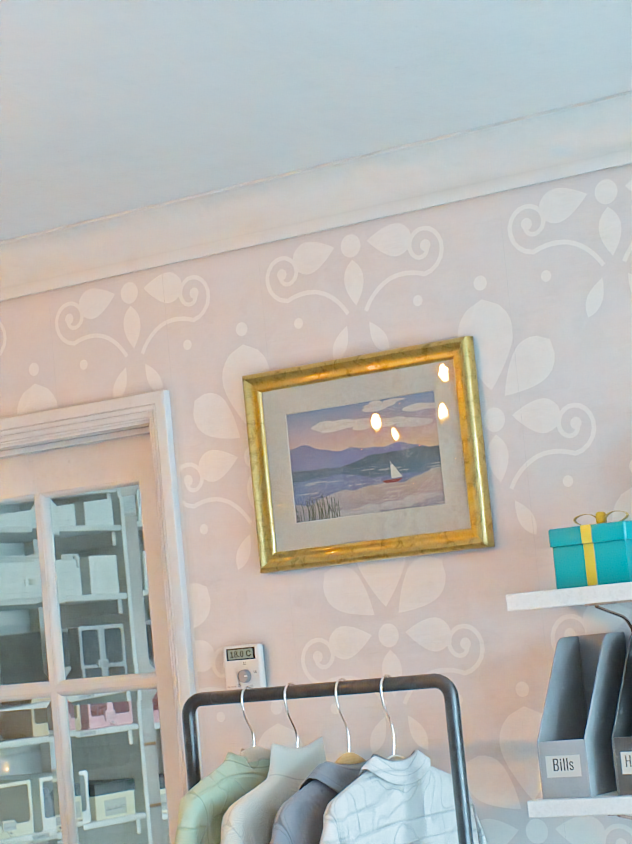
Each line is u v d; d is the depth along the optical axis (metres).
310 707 4.042
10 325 4.486
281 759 3.633
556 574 3.560
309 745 3.703
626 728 3.522
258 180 4.035
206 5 2.908
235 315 4.167
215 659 4.167
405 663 3.931
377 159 3.921
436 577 3.900
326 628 4.028
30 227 4.277
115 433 4.387
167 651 4.338
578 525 3.746
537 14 3.104
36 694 4.528
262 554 4.084
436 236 3.923
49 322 4.427
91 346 4.364
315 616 4.043
